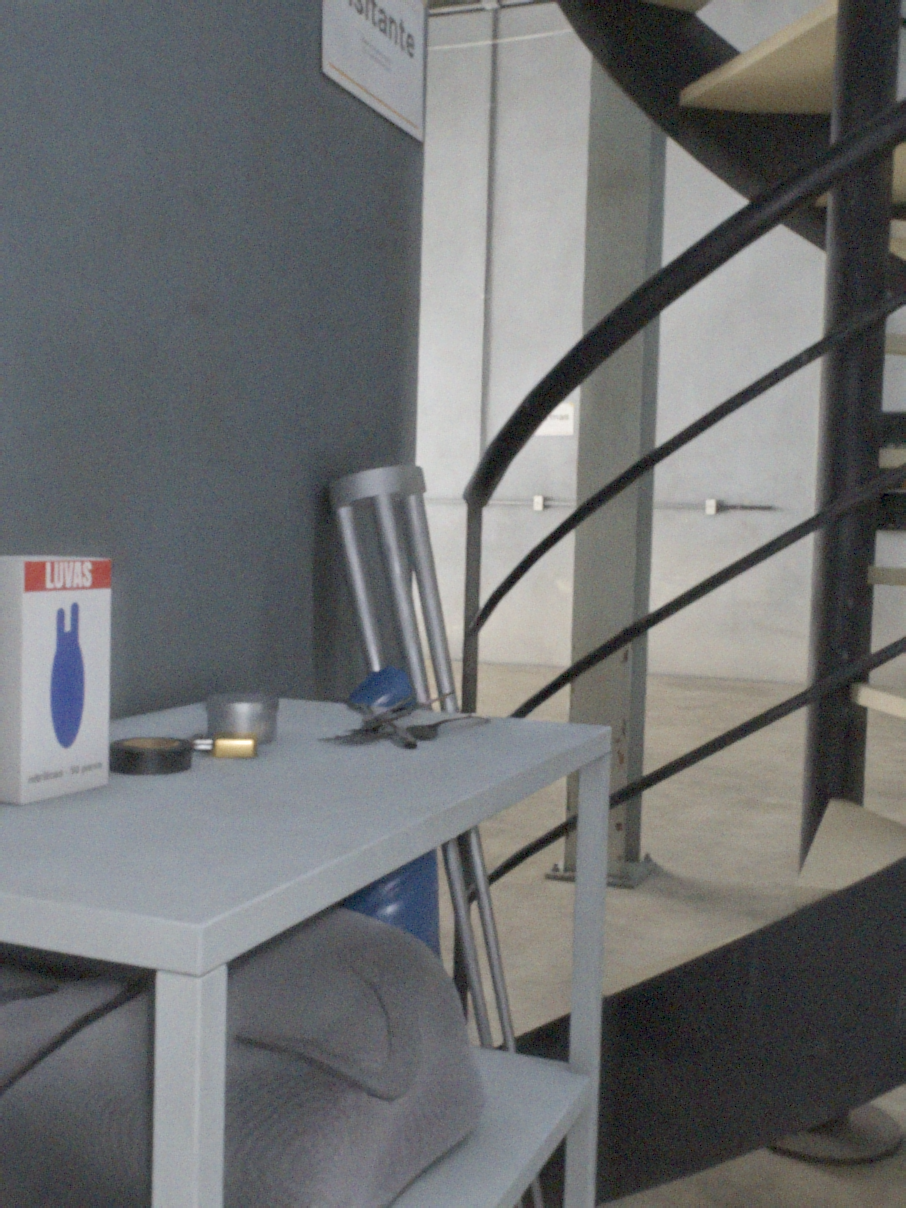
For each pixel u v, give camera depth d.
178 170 1.320
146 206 1.274
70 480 1.189
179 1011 0.629
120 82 1.228
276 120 1.491
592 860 1.286
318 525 1.631
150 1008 0.968
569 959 2.954
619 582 3.569
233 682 1.464
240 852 0.762
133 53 1.244
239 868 0.727
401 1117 1.035
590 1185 1.306
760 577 8.616
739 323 8.600
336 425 1.662
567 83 8.962
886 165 2.024
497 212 9.185
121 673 1.273
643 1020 1.642
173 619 1.350
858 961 1.529
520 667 9.149
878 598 8.348
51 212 1.148
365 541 1.755
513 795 1.033
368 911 1.433
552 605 9.153
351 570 1.637
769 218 1.517
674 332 8.760
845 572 2.052
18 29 1.099
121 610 1.268
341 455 1.679
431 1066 1.085
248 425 1.467
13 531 1.123
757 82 2.467
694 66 2.620
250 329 1.461
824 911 1.538
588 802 1.285
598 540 3.586
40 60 1.126
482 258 9.240
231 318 1.424
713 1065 1.594
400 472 1.588
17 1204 0.769
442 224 9.341
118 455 1.252
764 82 2.466
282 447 1.539
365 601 1.636
